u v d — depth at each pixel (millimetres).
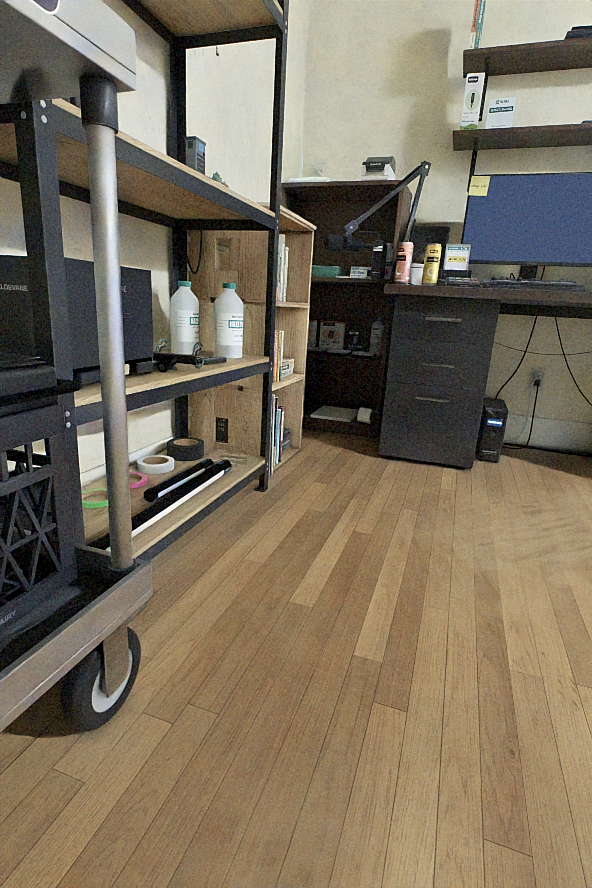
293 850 576
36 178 651
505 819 626
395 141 2369
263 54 1992
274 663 875
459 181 2320
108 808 612
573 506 1703
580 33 1895
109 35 497
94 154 536
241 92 1867
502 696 829
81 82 517
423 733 747
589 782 684
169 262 1583
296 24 2257
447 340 1901
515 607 1087
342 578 1164
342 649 921
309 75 2424
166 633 937
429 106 2285
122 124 1294
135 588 687
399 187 1922
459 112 2251
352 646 931
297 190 2332
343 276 2282
